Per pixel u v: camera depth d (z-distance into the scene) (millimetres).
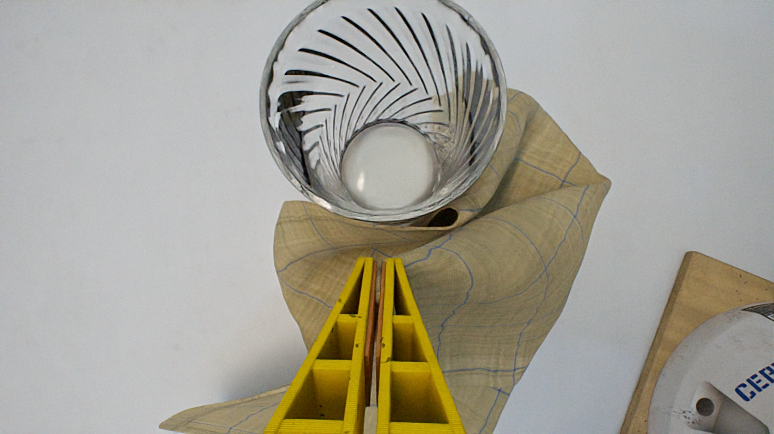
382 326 96
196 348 264
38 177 275
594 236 264
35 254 271
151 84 279
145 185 273
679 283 254
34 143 277
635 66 272
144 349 264
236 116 276
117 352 265
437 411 82
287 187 271
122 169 274
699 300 250
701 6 274
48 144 277
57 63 282
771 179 264
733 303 249
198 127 276
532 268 171
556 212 201
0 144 278
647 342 257
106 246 270
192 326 265
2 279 270
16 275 270
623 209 265
